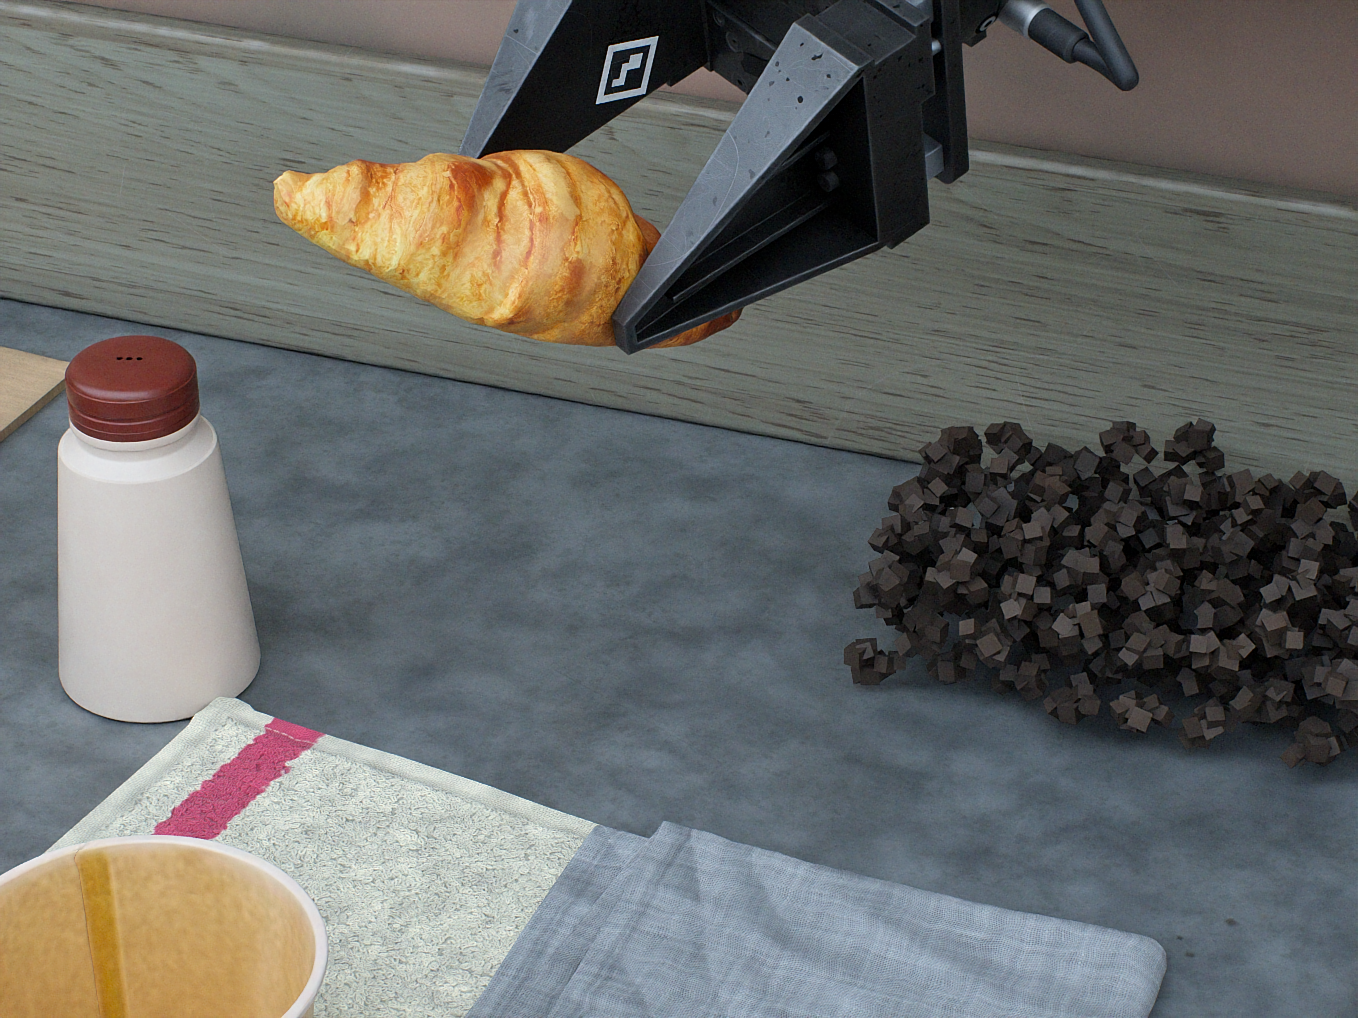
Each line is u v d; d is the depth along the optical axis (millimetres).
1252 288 1087
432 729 1036
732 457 1170
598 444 1177
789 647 1073
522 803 997
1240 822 996
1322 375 1094
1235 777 1014
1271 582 1044
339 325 1218
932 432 1155
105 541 1011
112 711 1037
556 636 1078
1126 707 1016
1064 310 1114
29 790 1011
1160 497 1088
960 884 972
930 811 1001
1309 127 1063
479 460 1169
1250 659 1045
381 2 1156
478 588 1102
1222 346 1101
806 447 1175
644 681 1057
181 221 1219
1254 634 1008
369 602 1095
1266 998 929
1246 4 1050
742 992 919
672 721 1039
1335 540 1065
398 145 1171
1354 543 1065
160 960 895
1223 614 1020
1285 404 1104
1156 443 1127
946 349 1137
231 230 1213
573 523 1134
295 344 1229
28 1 1200
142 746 1029
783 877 960
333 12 1165
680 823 996
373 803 998
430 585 1103
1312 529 1042
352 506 1144
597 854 973
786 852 985
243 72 1178
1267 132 1069
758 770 1018
